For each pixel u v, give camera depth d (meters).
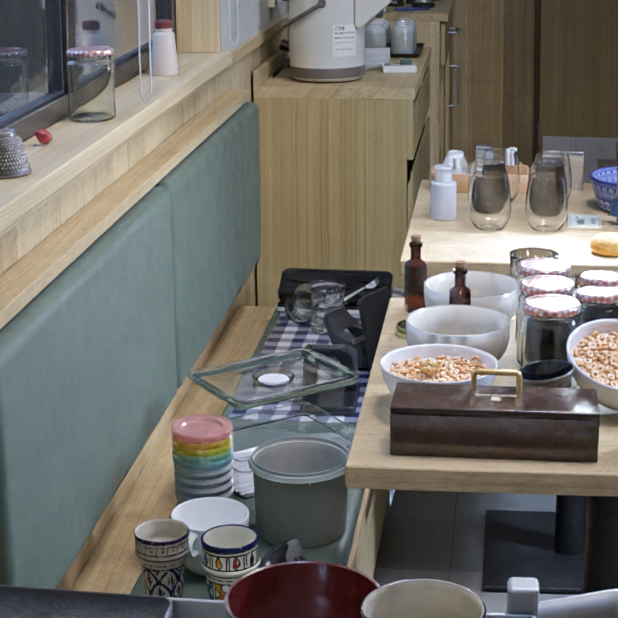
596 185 3.155
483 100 6.005
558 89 6.928
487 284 2.460
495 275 2.449
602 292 2.107
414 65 4.218
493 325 2.253
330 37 3.982
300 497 2.258
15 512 1.823
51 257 2.085
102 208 2.382
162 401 2.641
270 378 2.551
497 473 1.822
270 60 4.194
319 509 2.271
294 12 4.013
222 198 3.176
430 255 2.828
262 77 4.029
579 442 1.833
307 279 3.511
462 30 5.943
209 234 3.042
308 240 4.079
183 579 2.071
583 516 3.251
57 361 1.995
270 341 3.286
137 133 2.720
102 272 2.218
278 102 3.991
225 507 2.256
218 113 3.290
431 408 1.850
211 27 3.487
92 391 2.175
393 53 4.584
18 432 1.832
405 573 3.237
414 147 4.034
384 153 3.990
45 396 1.943
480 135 6.043
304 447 2.397
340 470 2.274
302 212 4.061
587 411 1.827
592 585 2.216
